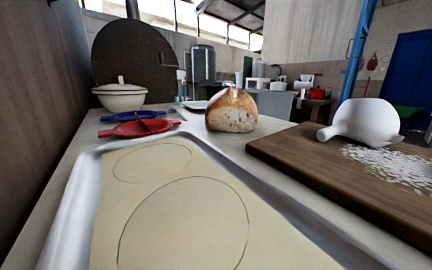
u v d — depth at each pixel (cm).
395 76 381.0
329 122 187.4
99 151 25.9
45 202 16.3
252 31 541.2
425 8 319.7
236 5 386.8
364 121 27.4
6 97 18.0
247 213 14.9
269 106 119.8
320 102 141.1
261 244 12.1
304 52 198.2
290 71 217.2
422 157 25.9
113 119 43.4
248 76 249.1
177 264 10.6
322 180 18.8
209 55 368.0
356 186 17.8
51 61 35.5
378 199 15.9
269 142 29.8
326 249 12.4
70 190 16.1
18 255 11.5
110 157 24.1
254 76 224.2
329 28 172.8
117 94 51.7
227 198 16.7
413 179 19.6
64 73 44.4
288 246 12.0
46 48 33.9
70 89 47.7
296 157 24.2
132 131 37.3
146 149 27.3
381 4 360.0
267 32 237.3
